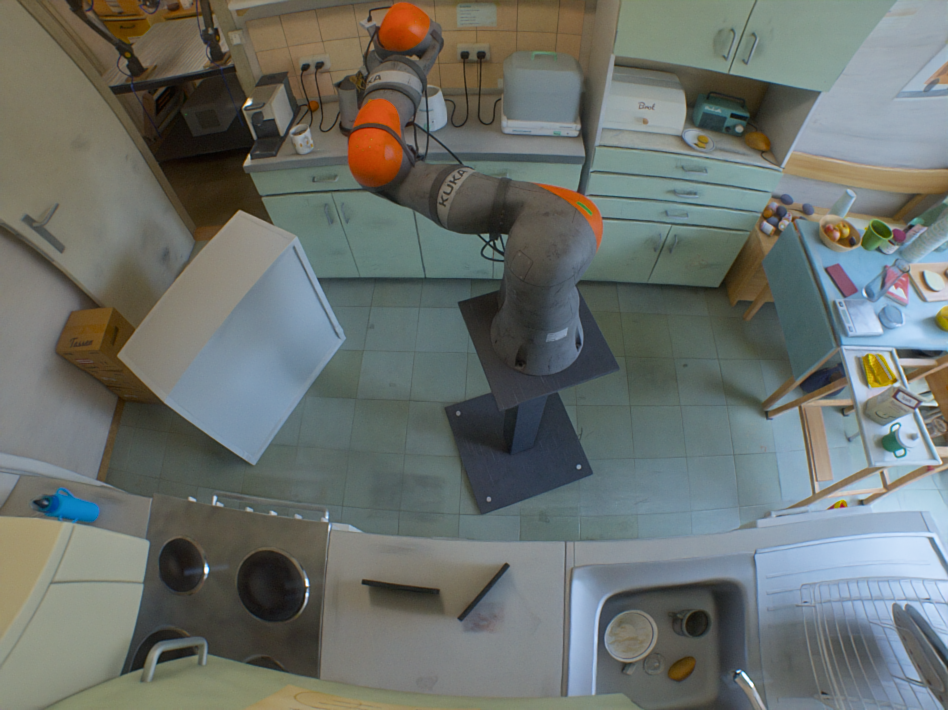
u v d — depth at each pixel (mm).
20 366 1541
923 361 1409
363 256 2255
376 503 1982
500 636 958
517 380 1217
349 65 1727
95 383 1976
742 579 981
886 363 1346
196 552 1027
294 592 992
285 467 2056
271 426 2100
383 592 1009
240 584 995
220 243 1691
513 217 969
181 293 1587
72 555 325
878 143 1783
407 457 2076
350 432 2133
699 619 1055
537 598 997
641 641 1046
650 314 2389
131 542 400
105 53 2884
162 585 988
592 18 1508
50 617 307
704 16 1134
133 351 1476
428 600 1000
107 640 354
